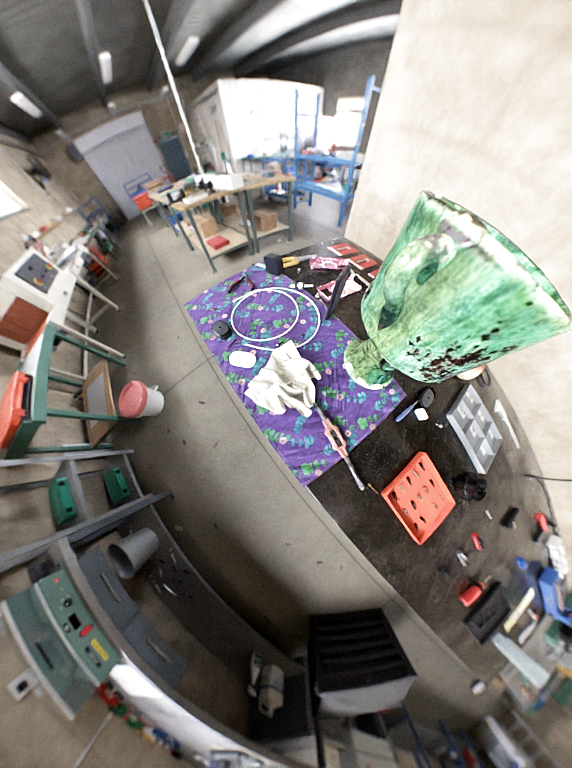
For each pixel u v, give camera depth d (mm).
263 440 1073
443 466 269
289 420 313
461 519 227
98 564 294
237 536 898
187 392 1182
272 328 367
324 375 333
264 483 999
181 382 1206
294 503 956
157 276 1666
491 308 55
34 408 355
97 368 1033
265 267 407
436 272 73
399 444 291
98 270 1568
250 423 1105
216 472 1024
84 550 450
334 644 441
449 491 251
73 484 493
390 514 253
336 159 967
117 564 476
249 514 943
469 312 69
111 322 1505
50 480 490
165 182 2699
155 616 463
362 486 263
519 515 192
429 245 53
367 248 459
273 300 392
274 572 812
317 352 347
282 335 361
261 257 1591
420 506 248
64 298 684
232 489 992
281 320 373
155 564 670
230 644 479
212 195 810
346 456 281
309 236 1719
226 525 921
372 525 251
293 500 962
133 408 920
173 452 1065
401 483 267
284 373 337
